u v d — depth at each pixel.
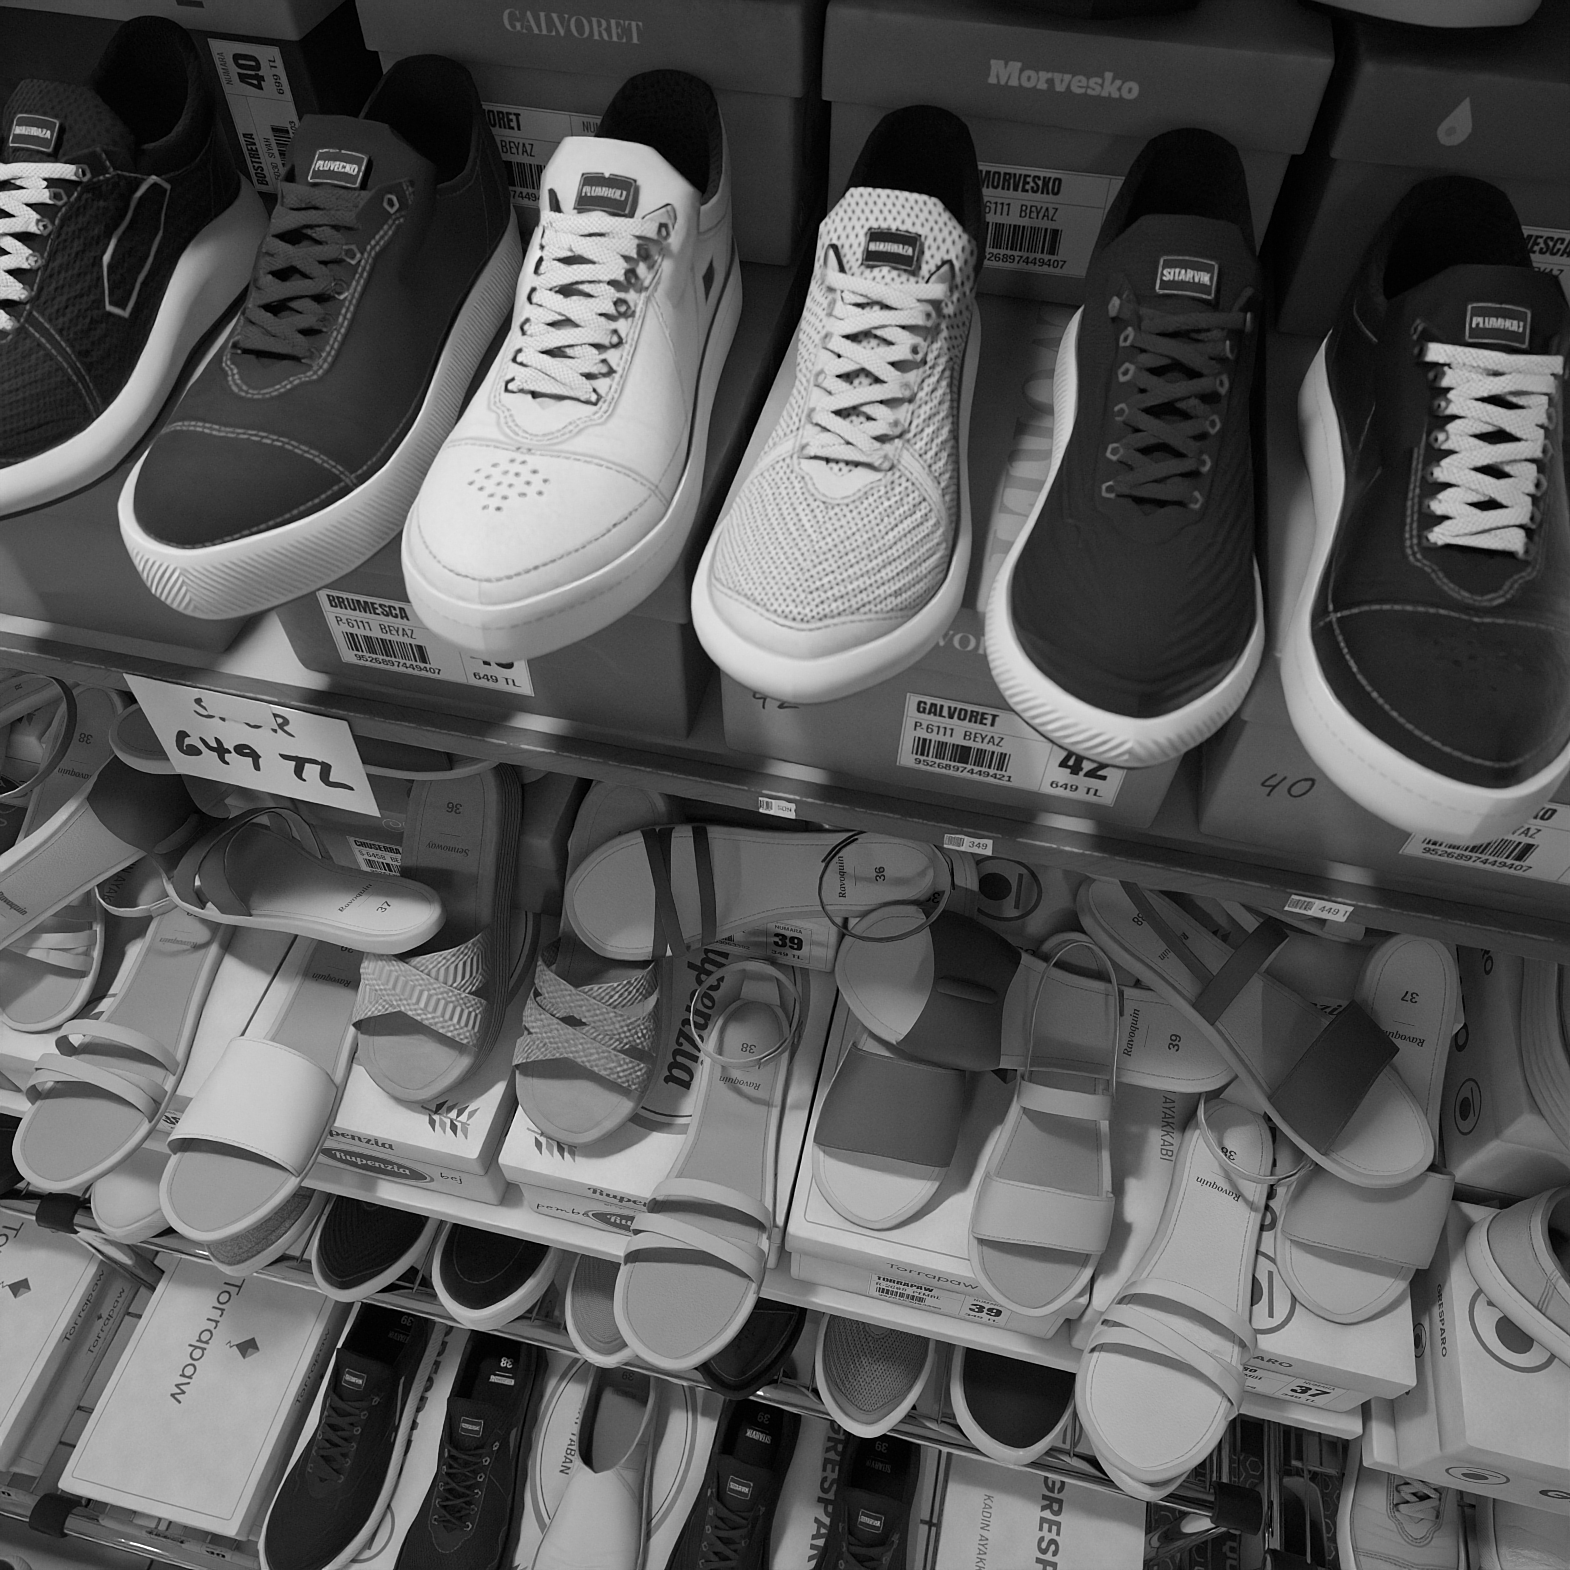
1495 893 0.553
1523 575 0.419
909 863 0.805
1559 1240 0.785
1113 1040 0.768
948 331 0.470
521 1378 1.144
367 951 0.778
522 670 0.585
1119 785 0.550
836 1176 0.814
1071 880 0.851
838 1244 0.809
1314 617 0.443
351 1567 1.122
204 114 0.562
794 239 0.631
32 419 0.495
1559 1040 0.720
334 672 0.622
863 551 0.437
